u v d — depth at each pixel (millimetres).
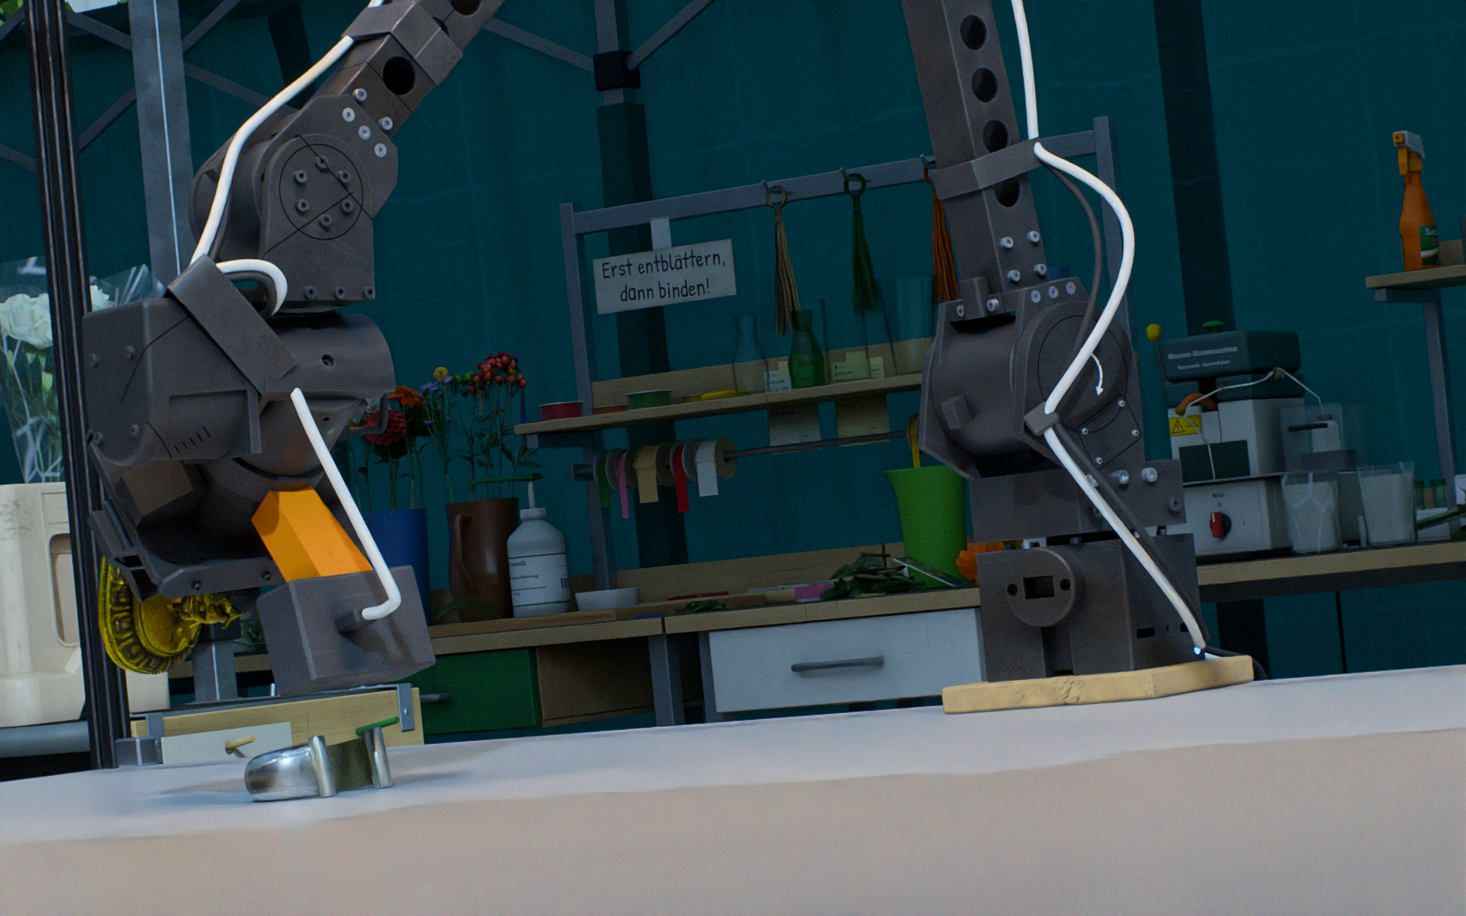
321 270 1769
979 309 2029
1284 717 1646
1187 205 6973
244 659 6905
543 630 6562
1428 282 6254
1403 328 6739
